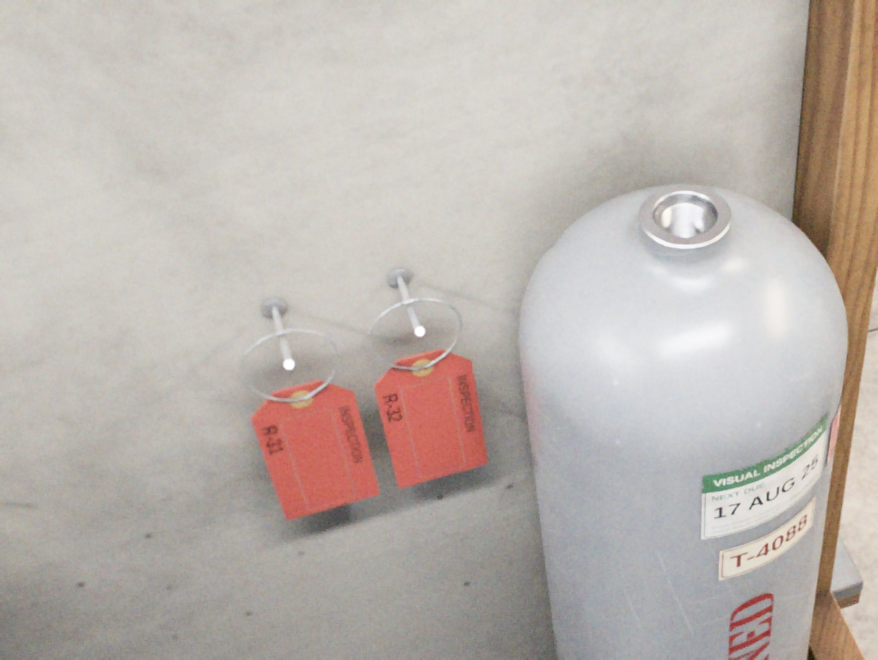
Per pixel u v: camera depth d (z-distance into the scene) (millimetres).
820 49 816
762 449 760
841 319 791
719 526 797
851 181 852
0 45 640
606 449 753
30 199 700
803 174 896
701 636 882
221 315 800
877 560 2156
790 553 864
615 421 739
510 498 1024
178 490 884
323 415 847
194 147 716
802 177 899
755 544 825
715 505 781
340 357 859
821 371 768
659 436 738
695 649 892
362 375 877
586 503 801
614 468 762
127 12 652
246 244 772
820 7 800
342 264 809
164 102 692
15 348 760
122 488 864
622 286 739
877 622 2087
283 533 952
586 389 739
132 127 695
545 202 837
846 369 987
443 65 741
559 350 746
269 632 1023
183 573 941
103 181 709
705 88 824
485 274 858
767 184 901
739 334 736
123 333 781
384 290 835
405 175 782
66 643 943
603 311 737
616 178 846
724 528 800
